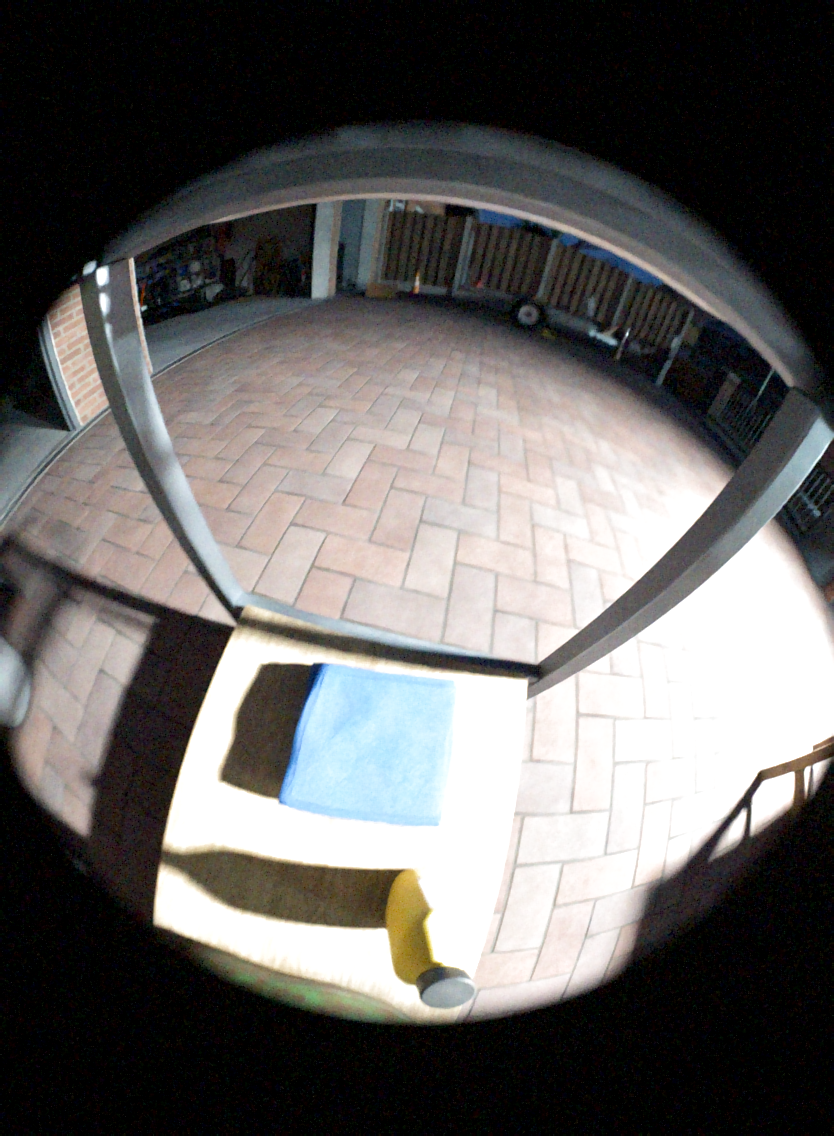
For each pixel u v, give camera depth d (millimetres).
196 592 591
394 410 1145
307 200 101
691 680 624
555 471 1055
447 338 2062
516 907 316
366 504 810
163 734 408
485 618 664
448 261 3975
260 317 2348
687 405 3380
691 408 3356
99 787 289
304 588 643
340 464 896
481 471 970
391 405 1166
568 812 437
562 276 3702
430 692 313
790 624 854
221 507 741
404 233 3546
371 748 271
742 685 624
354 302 3021
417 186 62
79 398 877
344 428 1020
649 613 230
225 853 206
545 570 767
